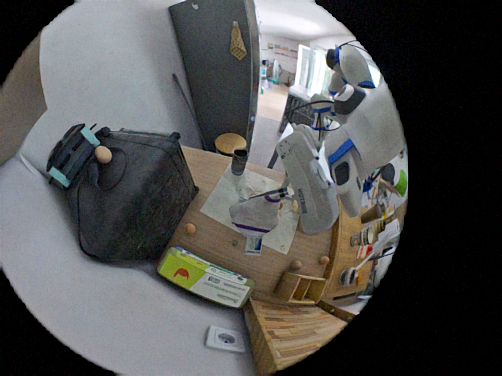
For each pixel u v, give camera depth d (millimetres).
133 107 626
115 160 281
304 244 319
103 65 322
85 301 60
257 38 365
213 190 546
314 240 309
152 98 721
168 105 886
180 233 466
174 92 878
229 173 579
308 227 145
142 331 65
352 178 54
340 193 65
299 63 1574
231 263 365
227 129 1241
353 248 149
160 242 351
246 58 547
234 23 309
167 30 448
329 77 881
